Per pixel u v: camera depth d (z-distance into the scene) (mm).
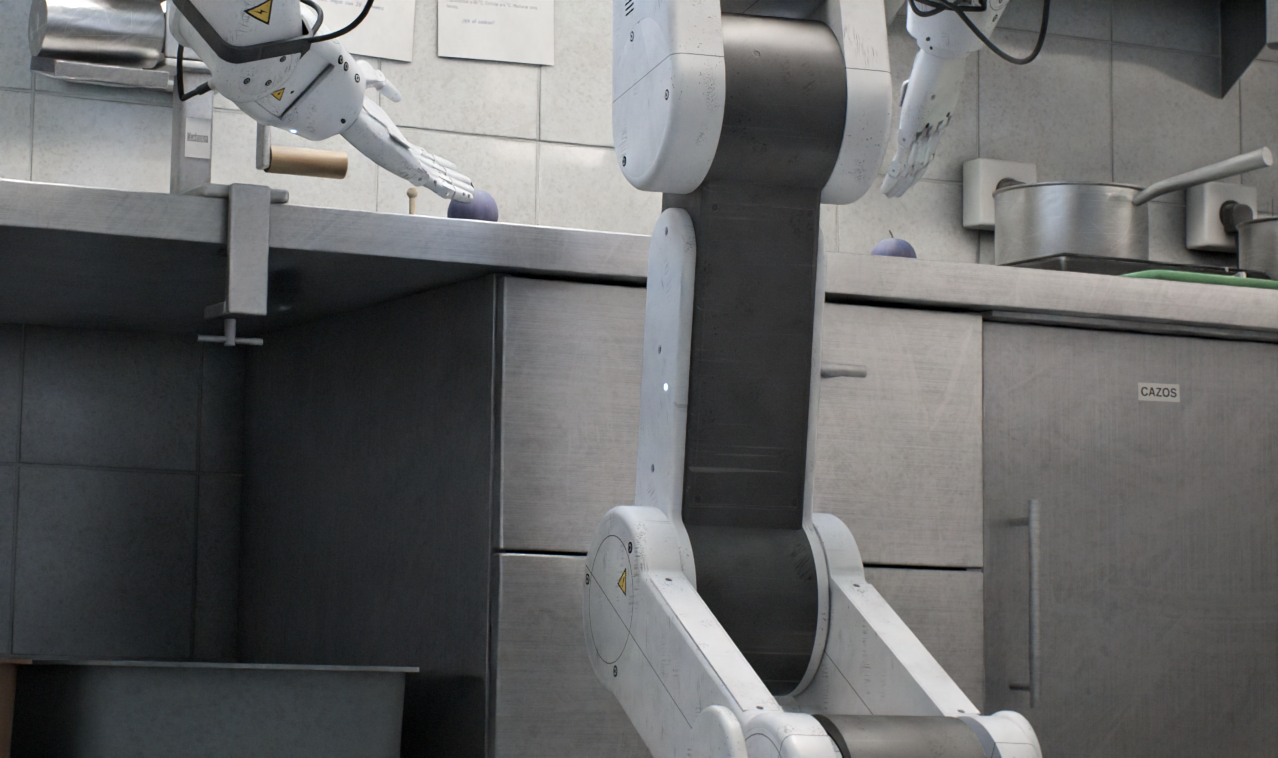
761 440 2571
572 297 2835
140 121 3401
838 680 2528
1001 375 3046
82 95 3379
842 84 2555
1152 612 3087
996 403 3039
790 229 2579
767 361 2573
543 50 3616
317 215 2712
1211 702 3103
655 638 2469
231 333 2692
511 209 3578
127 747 2644
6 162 3332
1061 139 3913
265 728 2690
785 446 2577
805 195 2583
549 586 2790
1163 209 3966
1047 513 3049
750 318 2568
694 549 2531
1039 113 3904
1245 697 3122
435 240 2757
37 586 3290
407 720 2931
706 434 2556
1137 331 3130
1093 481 3076
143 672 2654
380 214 2738
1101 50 3956
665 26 2536
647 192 3655
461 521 2852
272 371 3337
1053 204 3510
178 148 2815
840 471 2932
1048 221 3510
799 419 2581
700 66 2518
